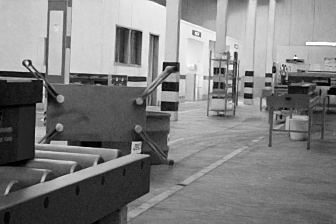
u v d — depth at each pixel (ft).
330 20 110.688
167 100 45.216
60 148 4.138
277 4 112.865
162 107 45.328
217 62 61.607
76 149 4.111
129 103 6.707
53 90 6.426
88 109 6.581
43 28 51.336
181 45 74.287
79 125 6.562
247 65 79.641
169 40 45.103
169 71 6.684
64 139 6.525
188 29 76.984
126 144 20.528
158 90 65.881
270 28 97.955
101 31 50.251
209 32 88.100
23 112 3.387
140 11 59.032
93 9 50.203
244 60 114.700
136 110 6.735
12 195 2.682
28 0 51.576
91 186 3.270
